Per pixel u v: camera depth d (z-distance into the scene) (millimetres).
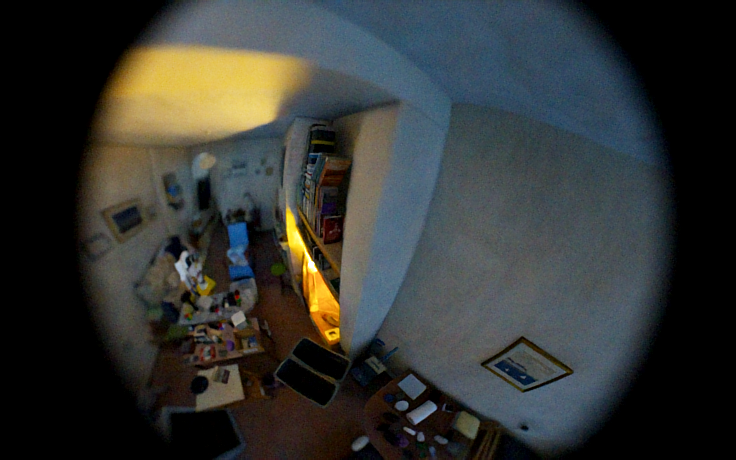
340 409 637
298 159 1401
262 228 3496
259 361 821
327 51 148
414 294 859
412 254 813
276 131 1973
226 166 2067
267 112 822
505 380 253
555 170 209
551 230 257
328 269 1212
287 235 1741
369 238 551
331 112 1093
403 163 472
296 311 1883
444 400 503
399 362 1051
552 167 218
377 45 187
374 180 492
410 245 747
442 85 374
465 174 554
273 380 650
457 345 600
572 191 160
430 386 682
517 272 388
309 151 1222
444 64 233
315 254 1212
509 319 381
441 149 583
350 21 105
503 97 240
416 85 339
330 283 1052
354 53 182
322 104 854
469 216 571
